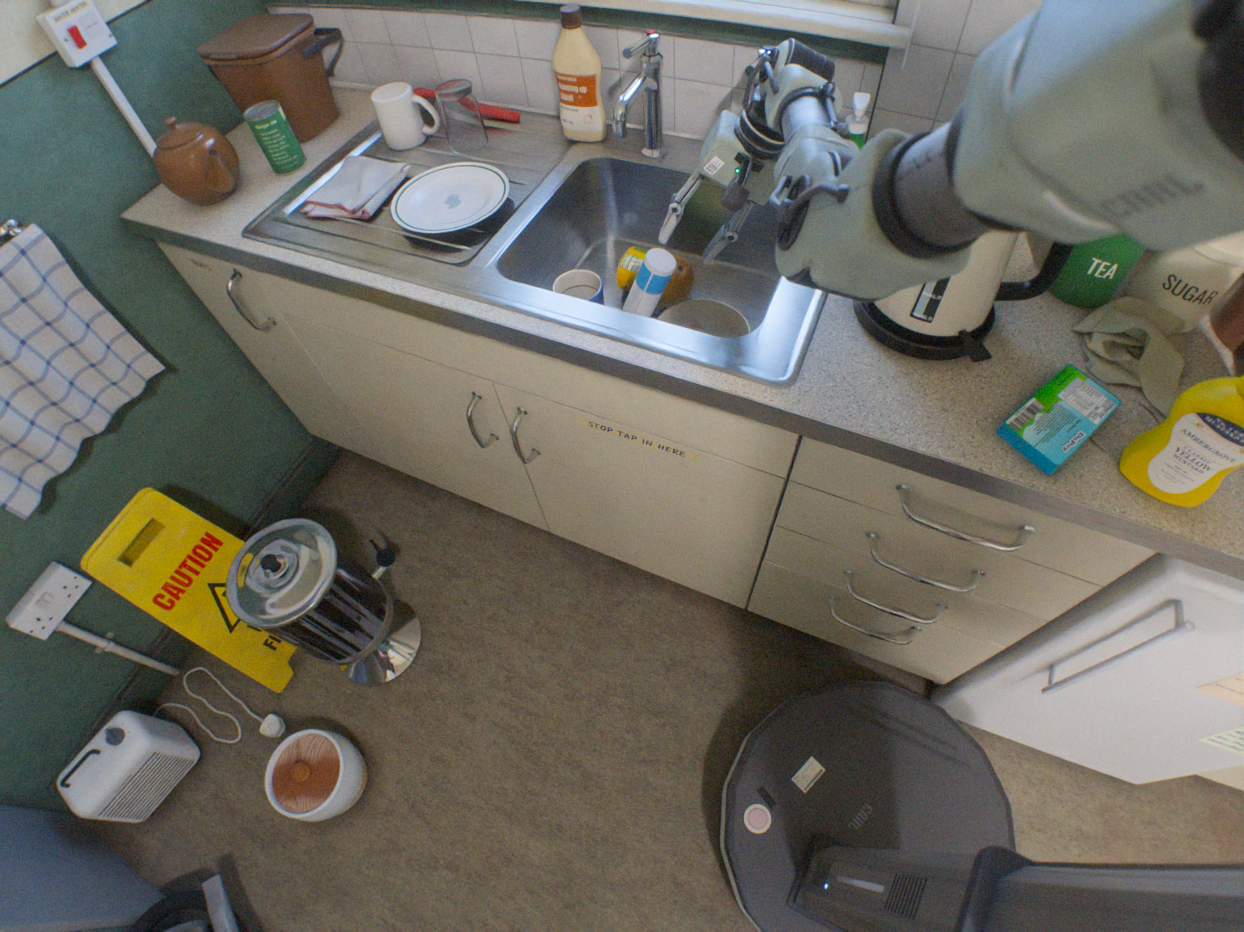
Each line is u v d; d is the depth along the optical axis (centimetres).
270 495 161.7
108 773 113.3
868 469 76.4
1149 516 59.8
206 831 125.8
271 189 104.3
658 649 145.2
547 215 97.3
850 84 85.5
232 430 144.6
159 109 104.4
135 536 108.8
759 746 108.5
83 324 98.1
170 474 132.0
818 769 105.6
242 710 141.2
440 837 124.6
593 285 97.1
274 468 161.0
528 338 80.7
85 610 120.8
